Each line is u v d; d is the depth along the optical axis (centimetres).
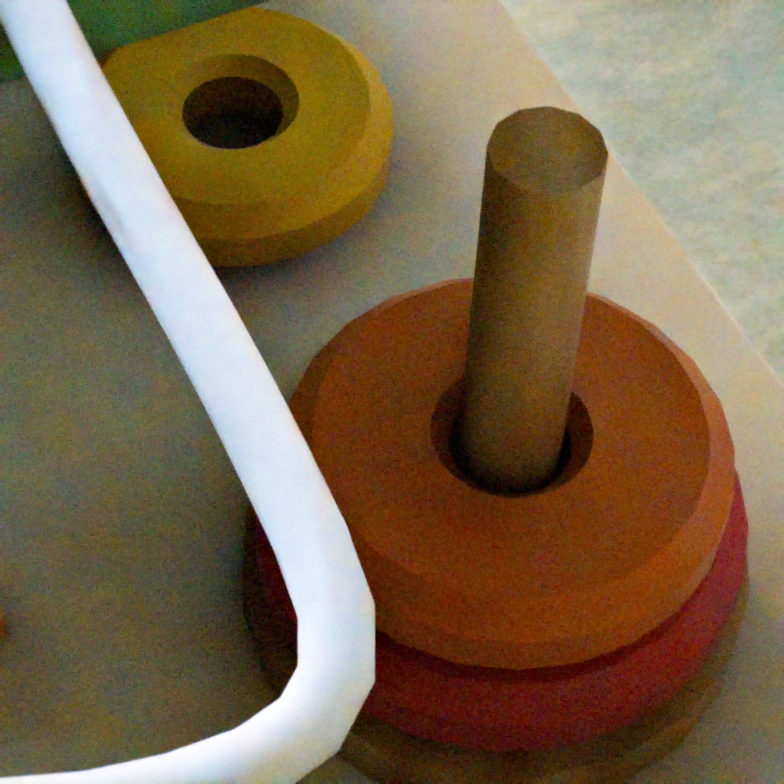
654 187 73.8
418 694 45.4
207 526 51.5
